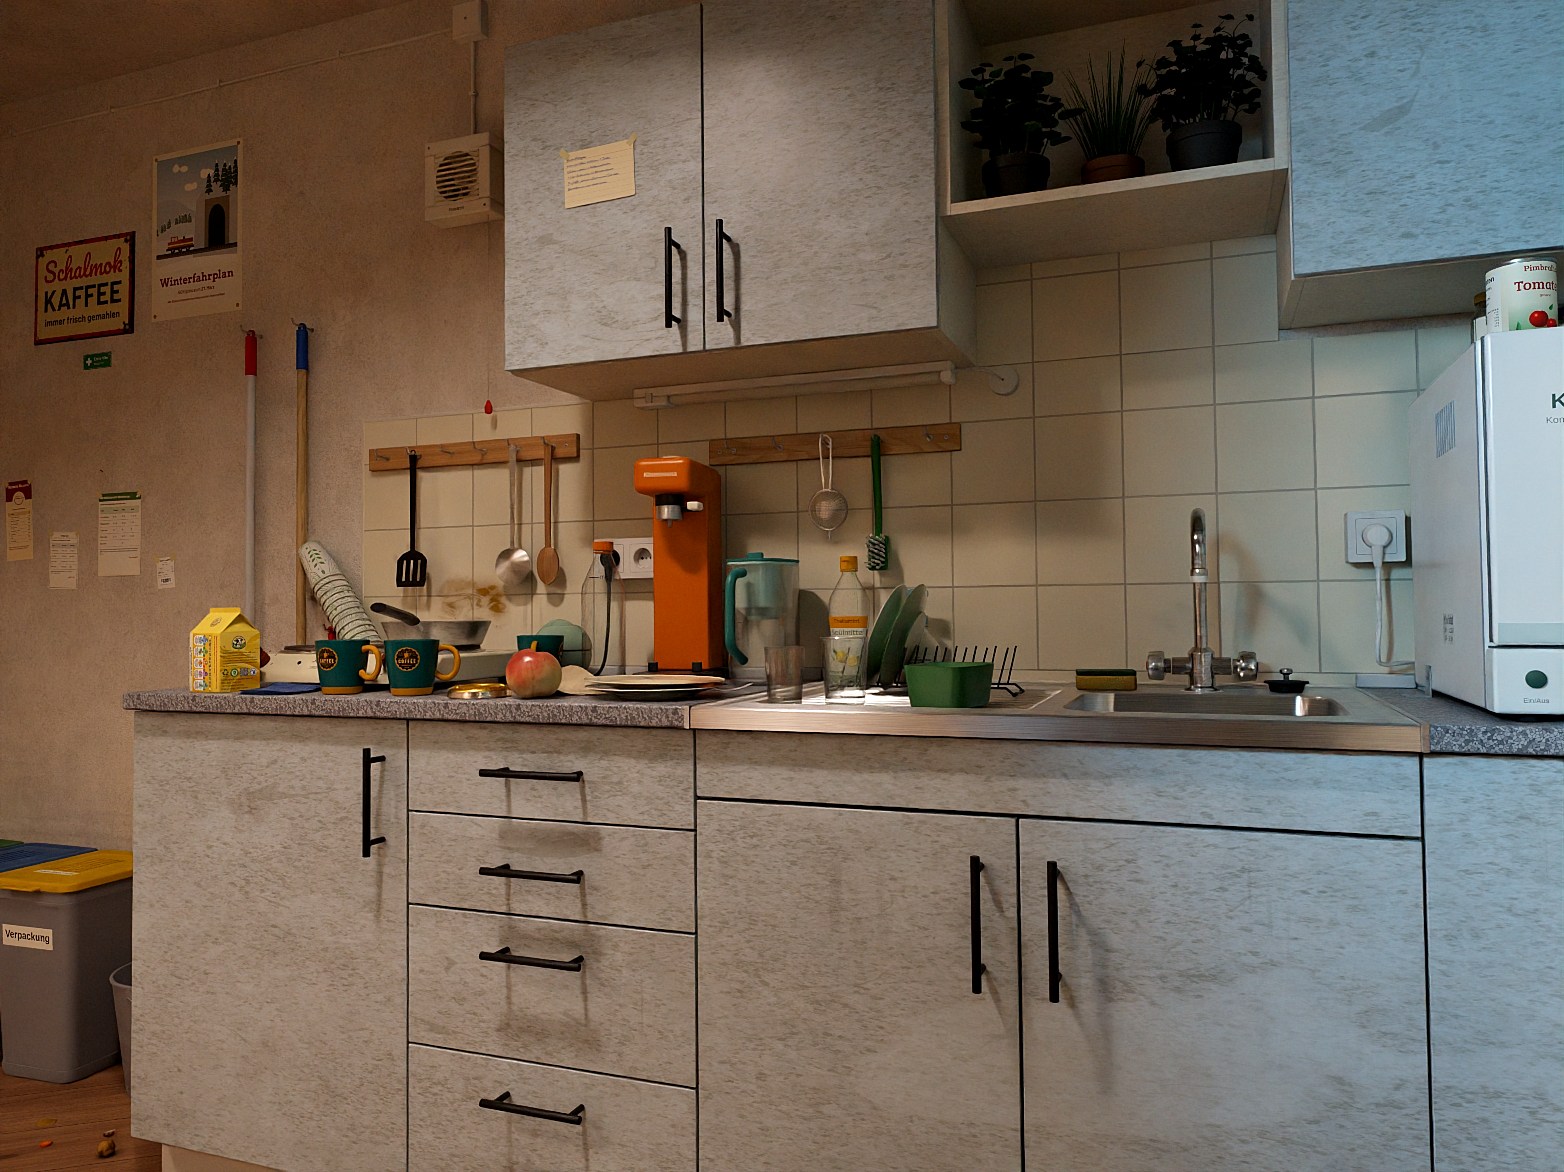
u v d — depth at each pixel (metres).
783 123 1.812
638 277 1.903
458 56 2.443
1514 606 1.222
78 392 2.850
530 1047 1.642
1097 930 1.355
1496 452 1.232
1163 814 1.331
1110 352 1.918
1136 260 1.907
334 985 1.777
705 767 1.551
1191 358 1.870
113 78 2.833
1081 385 1.935
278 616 2.589
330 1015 1.778
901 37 1.743
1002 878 1.398
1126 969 1.342
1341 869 1.261
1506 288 1.345
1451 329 1.733
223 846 1.869
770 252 1.815
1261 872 1.291
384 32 2.520
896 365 1.969
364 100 2.536
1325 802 1.269
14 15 2.538
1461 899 1.218
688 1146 1.546
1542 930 1.190
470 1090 1.678
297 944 1.806
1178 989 1.320
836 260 1.773
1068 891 1.369
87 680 2.811
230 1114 1.849
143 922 1.932
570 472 2.305
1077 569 1.929
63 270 2.872
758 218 1.824
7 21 2.564
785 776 1.507
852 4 1.774
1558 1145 1.180
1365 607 1.766
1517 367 1.227
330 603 2.417
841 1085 1.468
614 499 2.265
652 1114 1.567
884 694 1.823
